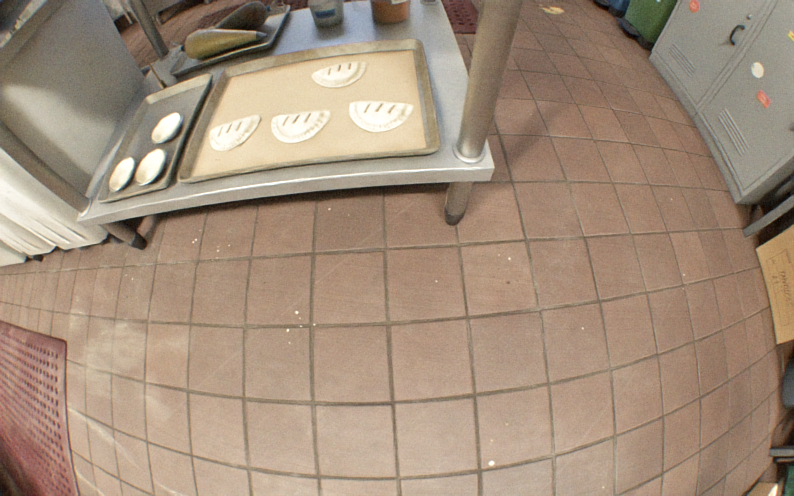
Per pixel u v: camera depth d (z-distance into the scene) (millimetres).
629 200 715
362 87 524
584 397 539
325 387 561
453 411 542
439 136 447
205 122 500
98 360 548
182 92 563
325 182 465
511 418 533
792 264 464
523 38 1000
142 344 576
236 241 679
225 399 542
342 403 551
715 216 703
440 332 600
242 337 595
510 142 778
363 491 481
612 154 774
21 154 230
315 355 584
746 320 564
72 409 476
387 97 511
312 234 682
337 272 648
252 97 529
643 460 466
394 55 564
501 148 772
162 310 612
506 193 718
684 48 773
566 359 571
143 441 482
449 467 500
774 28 269
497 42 266
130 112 567
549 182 733
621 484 451
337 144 471
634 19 1035
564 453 497
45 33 208
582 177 740
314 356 584
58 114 351
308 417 537
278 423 530
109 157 507
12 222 375
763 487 279
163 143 500
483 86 326
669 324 584
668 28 815
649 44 1032
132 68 594
